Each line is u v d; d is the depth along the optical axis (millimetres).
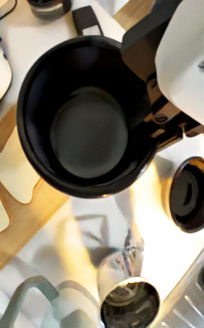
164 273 342
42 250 309
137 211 336
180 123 117
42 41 319
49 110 166
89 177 167
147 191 340
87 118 182
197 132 112
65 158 169
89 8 312
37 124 143
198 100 59
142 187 339
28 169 279
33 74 119
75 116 180
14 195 274
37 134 140
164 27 55
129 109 177
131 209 335
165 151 347
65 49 132
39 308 302
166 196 283
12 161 275
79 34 312
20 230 286
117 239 330
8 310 147
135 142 137
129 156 169
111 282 224
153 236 340
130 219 334
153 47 65
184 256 349
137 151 146
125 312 264
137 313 251
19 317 276
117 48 135
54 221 315
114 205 331
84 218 323
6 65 268
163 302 336
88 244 322
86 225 323
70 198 320
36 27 317
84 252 321
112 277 234
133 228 260
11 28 308
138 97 152
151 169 342
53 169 141
